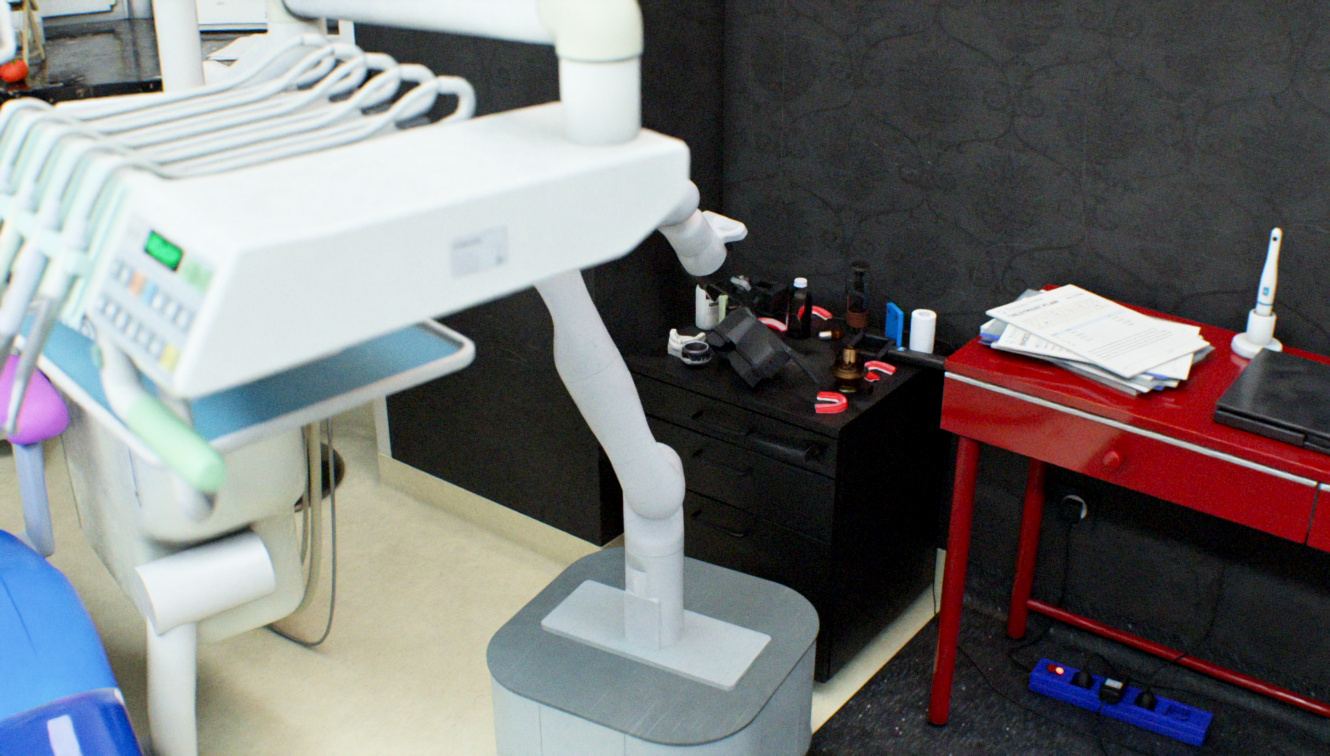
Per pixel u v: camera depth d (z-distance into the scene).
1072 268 2.530
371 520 3.239
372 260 1.001
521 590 2.989
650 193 1.152
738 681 2.231
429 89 1.226
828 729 2.583
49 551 2.329
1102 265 2.491
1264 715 2.577
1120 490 2.628
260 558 2.189
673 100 2.736
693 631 2.340
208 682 2.700
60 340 1.464
